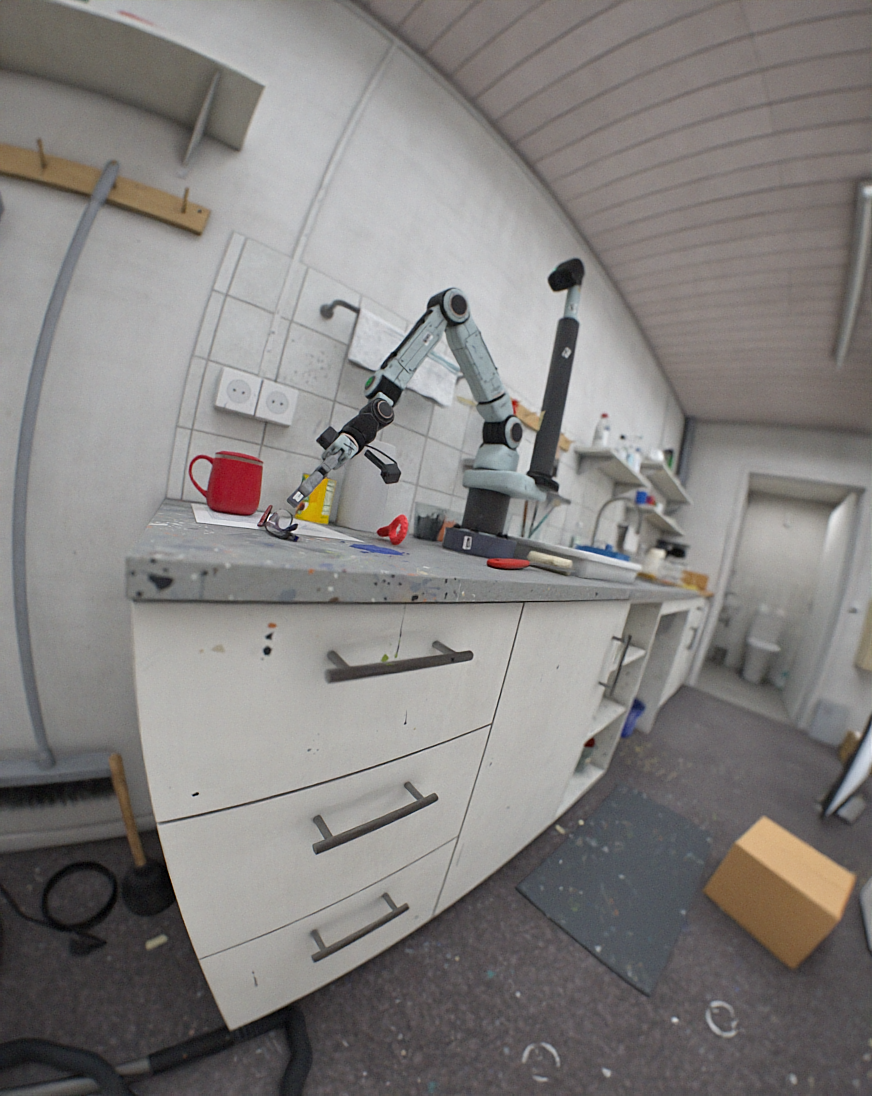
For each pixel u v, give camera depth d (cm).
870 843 86.9
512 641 50.1
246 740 26.0
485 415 71.8
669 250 116.9
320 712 30.6
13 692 43.6
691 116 56.2
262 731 26.9
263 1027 33.8
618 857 92.3
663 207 96.0
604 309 151.3
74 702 52.8
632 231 113.7
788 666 327.5
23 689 45.1
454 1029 42.2
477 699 47.7
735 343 161.8
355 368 79.9
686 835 102.6
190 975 39.0
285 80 41.2
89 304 39.8
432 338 55.2
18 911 30.6
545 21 39.6
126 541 56.3
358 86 51.1
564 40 44.3
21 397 36.8
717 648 377.0
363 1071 32.0
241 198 49.5
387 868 44.1
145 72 21.3
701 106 51.6
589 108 65.0
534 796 76.3
